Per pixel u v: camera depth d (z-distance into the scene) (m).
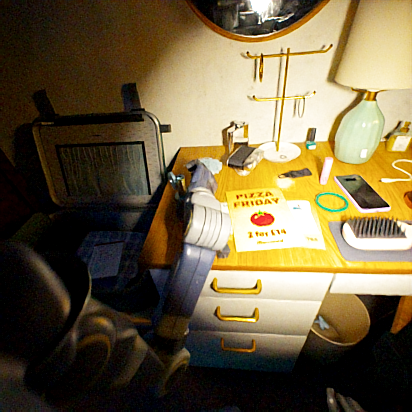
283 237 0.509
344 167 0.705
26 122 0.928
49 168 0.945
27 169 1.076
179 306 0.399
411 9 0.455
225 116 0.846
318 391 0.899
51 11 0.695
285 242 0.498
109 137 0.867
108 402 0.928
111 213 0.944
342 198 0.589
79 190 0.953
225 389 0.928
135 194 0.931
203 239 0.366
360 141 0.656
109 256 0.815
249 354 0.801
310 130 0.852
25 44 0.755
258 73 0.751
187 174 0.750
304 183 0.661
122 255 0.852
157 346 0.456
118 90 0.821
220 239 0.370
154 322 0.416
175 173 0.761
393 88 0.529
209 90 0.795
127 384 0.339
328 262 0.459
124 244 0.888
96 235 0.922
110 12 0.684
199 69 0.758
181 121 0.872
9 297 0.160
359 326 0.880
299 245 0.489
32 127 0.864
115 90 0.822
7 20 0.718
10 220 0.877
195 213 0.361
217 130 0.882
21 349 0.158
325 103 0.790
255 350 0.775
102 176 0.921
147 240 0.545
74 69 0.790
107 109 0.867
